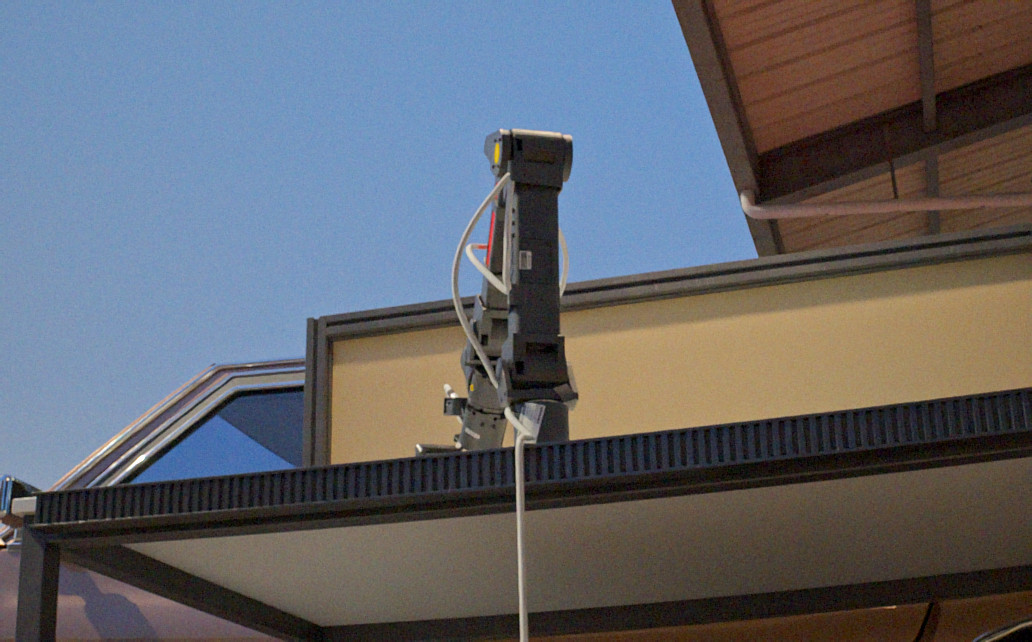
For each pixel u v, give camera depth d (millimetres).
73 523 1589
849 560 2020
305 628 2339
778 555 1964
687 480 1456
